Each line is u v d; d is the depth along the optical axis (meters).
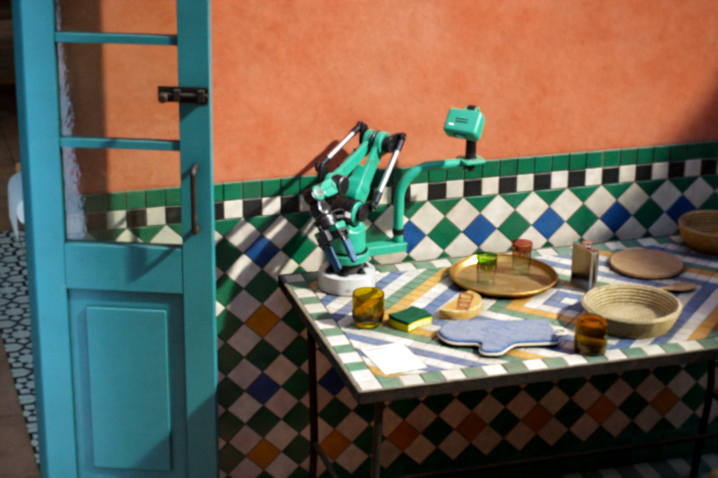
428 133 4.603
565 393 5.020
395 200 4.499
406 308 4.301
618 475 5.121
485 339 4.149
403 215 4.522
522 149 4.702
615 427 5.114
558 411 5.035
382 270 4.601
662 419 5.154
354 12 4.421
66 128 4.307
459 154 4.652
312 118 4.491
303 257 4.617
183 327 4.403
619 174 4.811
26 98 4.201
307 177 4.539
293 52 4.412
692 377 5.134
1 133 8.062
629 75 4.717
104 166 4.372
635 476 5.117
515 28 4.568
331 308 4.362
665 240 4.835
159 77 4.331
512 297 4.426
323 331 4.232
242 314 4.625
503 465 4.544
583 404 5.051
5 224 6.966
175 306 4.384
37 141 4.240
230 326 4.627
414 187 4.640
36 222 4.318
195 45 4.118
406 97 4.547
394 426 4.888
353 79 4.486
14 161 7.692
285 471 4.836
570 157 4.746
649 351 4.151
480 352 4.105
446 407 4.917
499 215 4.746
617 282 4.548
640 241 4.824
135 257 4.332
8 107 8.443
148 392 4.470
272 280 4.615
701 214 4.847
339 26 4.423
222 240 4.532
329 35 4.424
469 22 4.524
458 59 4.552
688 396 5.151
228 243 4.540
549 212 4.789
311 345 4.570
